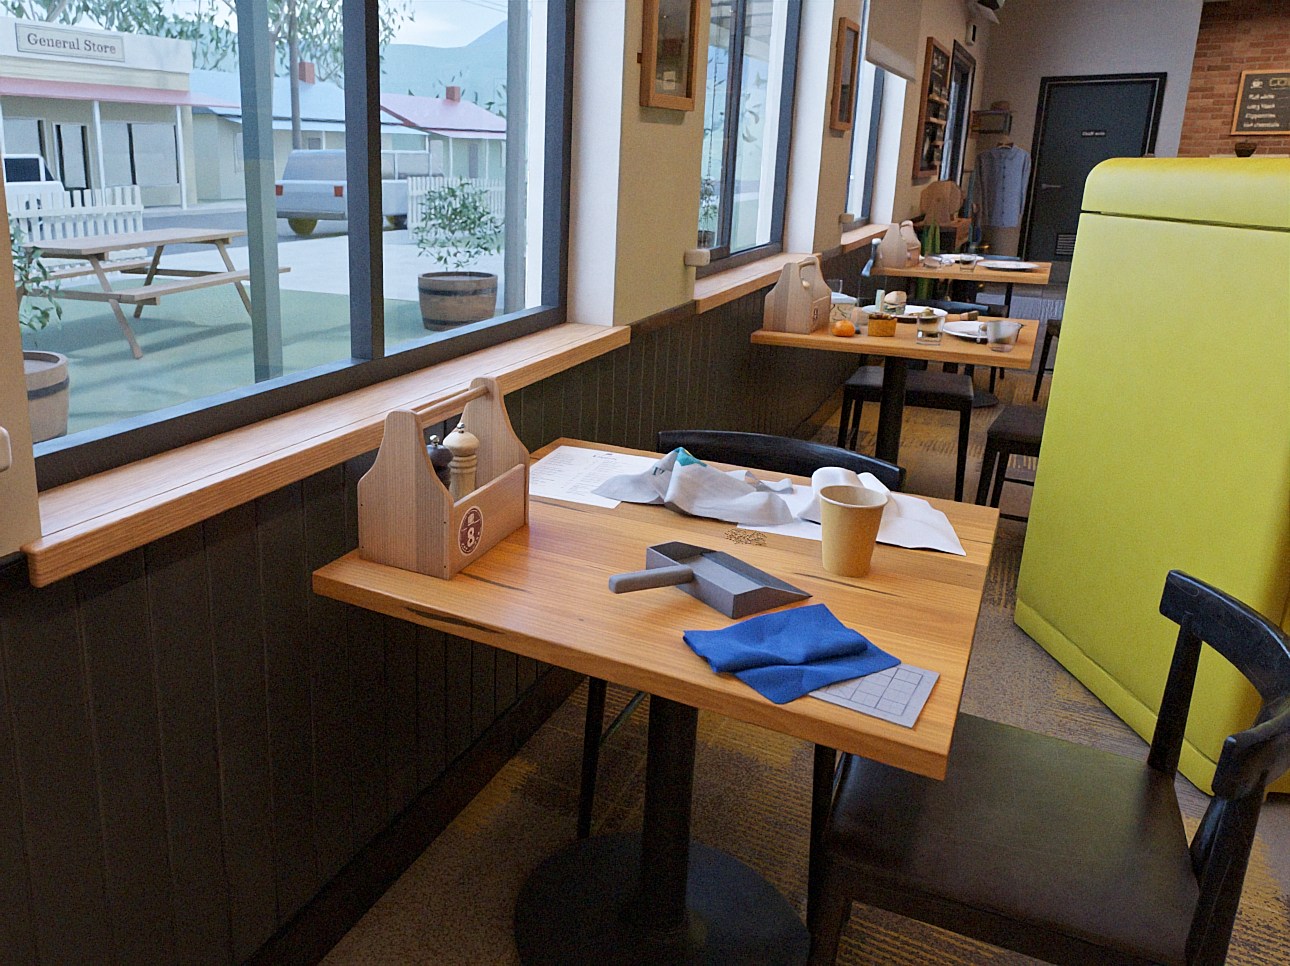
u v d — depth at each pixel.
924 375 3.809
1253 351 1.905
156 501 1.162
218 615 1.307
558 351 2.063
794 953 1.585
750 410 3.593
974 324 3.231
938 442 4.515
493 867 1.813
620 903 1.687
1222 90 10.729
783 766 2.111
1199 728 2.018
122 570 1.156
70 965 1.164
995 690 2.410
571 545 1.444
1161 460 2.158
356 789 1.647
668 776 1.528
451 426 1.765
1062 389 2.544
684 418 2.931
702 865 1.782
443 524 1.308
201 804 1.324
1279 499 1.837
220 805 1.361
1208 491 2.014
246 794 1.403
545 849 1.859
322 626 1.509
